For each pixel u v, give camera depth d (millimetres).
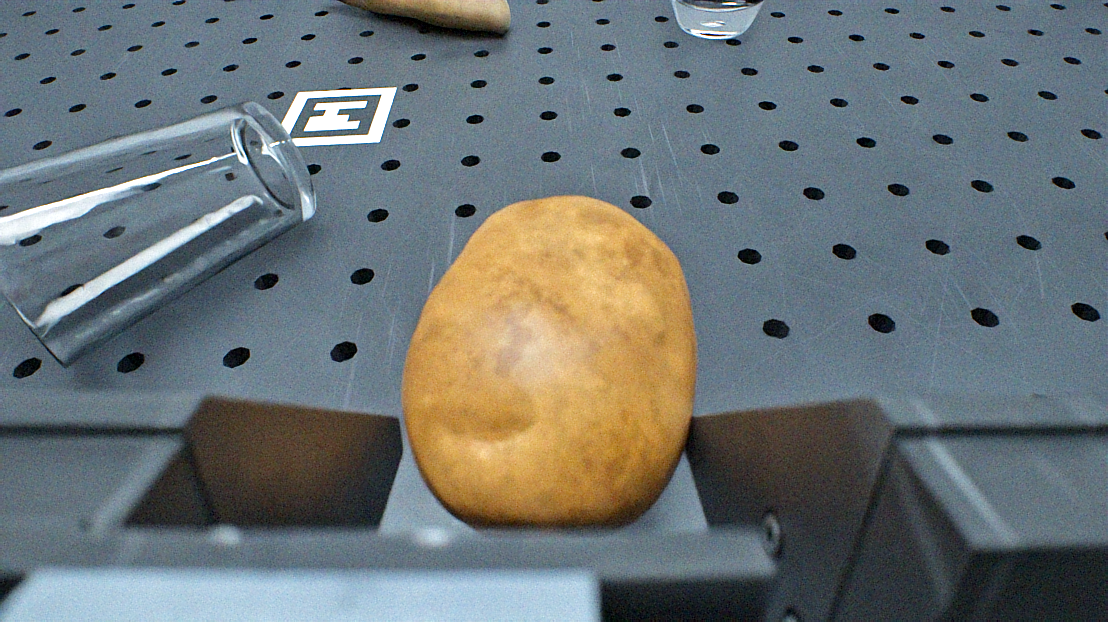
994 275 307
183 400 64
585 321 136
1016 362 270
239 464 72
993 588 54
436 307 146
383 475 137
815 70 464
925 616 58
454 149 397
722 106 424
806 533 84
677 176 370
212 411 66
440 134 410
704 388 266
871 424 68
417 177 377
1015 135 397
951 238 327
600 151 391
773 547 95
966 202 347
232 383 275
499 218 163
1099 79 440
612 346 135
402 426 257
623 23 521
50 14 582
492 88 450
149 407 63
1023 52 470
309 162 392
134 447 60
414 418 136
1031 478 59
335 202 363
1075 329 282
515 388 127
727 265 317
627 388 134
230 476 70
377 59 488
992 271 309
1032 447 63
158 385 275
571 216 161
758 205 350
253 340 292
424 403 134
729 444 120
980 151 381
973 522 54
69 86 477
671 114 419
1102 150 379
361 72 474
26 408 62
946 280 306
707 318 293
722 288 306
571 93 442
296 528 89
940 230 331
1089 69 450
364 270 325
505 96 442
